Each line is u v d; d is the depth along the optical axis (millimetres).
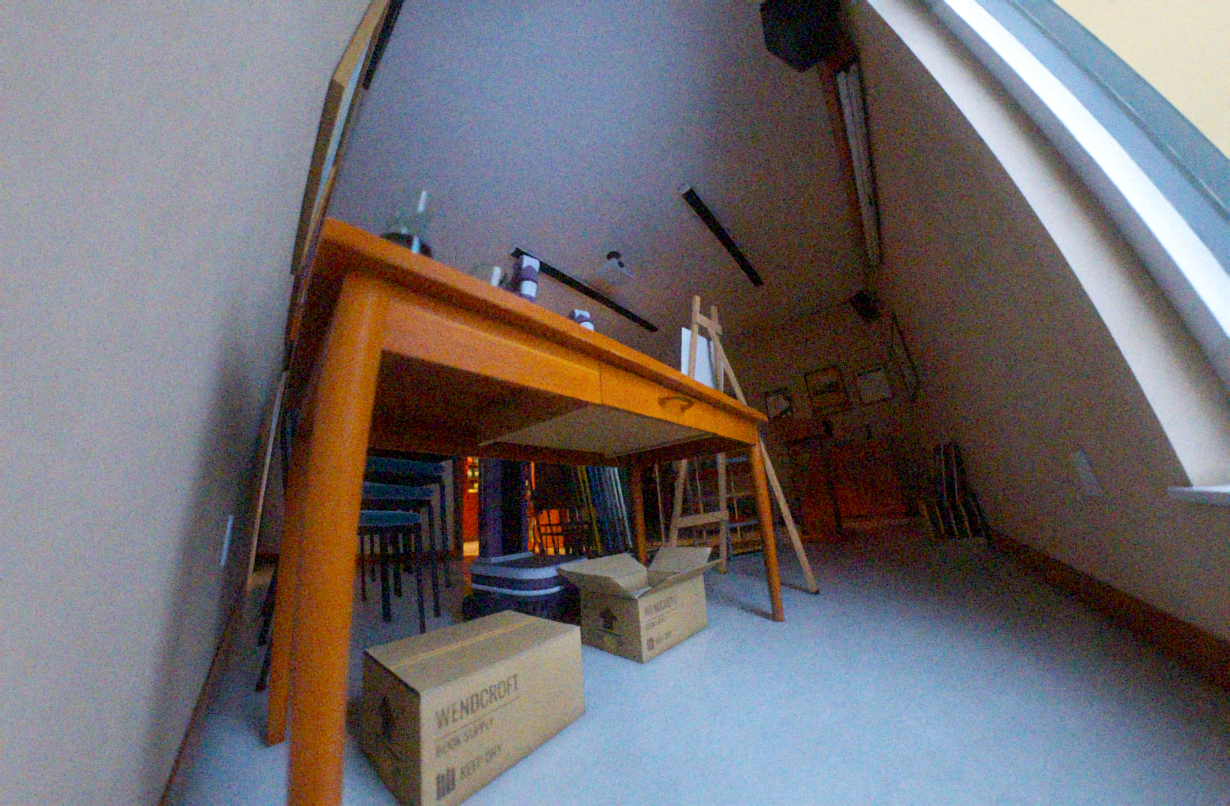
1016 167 610
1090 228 524
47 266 85
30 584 101
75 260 97
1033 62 561
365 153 2027
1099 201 514
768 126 2044
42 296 86
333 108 537
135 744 223
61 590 120
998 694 516
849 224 2902
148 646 240
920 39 762
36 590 104
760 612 1169
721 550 1912
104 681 166
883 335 3841
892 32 826
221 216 230
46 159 75
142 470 190
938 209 1047
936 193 1013
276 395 2008
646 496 7874
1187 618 460
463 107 1841
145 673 237
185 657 385
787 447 2899
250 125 226
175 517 278
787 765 453
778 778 431
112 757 182
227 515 645
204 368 291
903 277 1918
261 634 1000
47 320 91
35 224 77
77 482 123
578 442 968
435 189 2377
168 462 238
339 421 304
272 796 417
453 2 1362
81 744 144
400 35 1457
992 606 874
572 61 1659
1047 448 820
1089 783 326
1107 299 500
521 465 1630
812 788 405
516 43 1554
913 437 3479
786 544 2643
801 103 1890
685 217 2840
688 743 533
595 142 2142
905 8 794
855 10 978
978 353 1137
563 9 1431
